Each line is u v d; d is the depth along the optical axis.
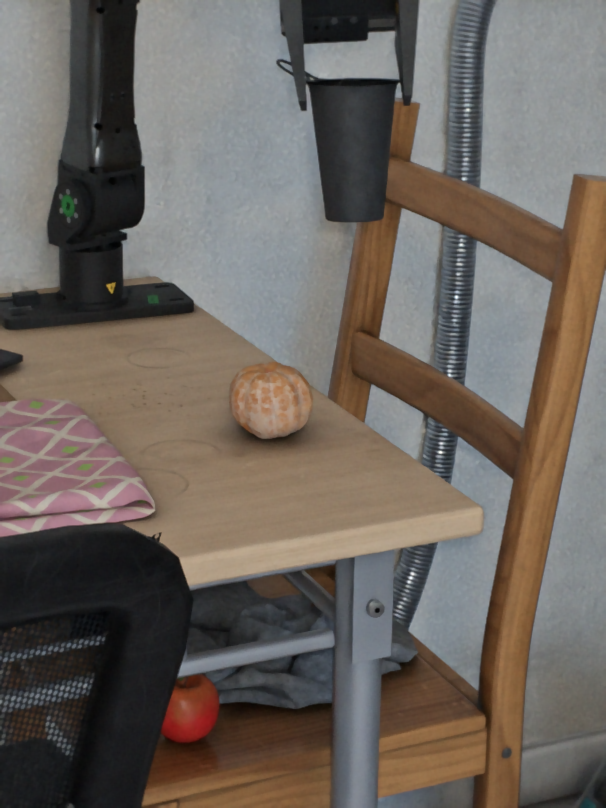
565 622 2.505
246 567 1.447
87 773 0.932
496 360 2.339
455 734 1.824
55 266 2.070
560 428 1.771
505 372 2.349
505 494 2.404
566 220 1.732
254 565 1.449
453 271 2.237
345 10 1.541
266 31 2.088
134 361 1.831
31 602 0.837
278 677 1.819
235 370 1.812
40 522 1.459
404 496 1.538
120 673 0.907
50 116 2.018
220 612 1.951
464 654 2.453
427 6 2.158
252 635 1.854
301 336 2.219
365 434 1.663
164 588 0.886
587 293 1.739
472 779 2.501
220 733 1.792
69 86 2.017
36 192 2.037
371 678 1.577
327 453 1.621
